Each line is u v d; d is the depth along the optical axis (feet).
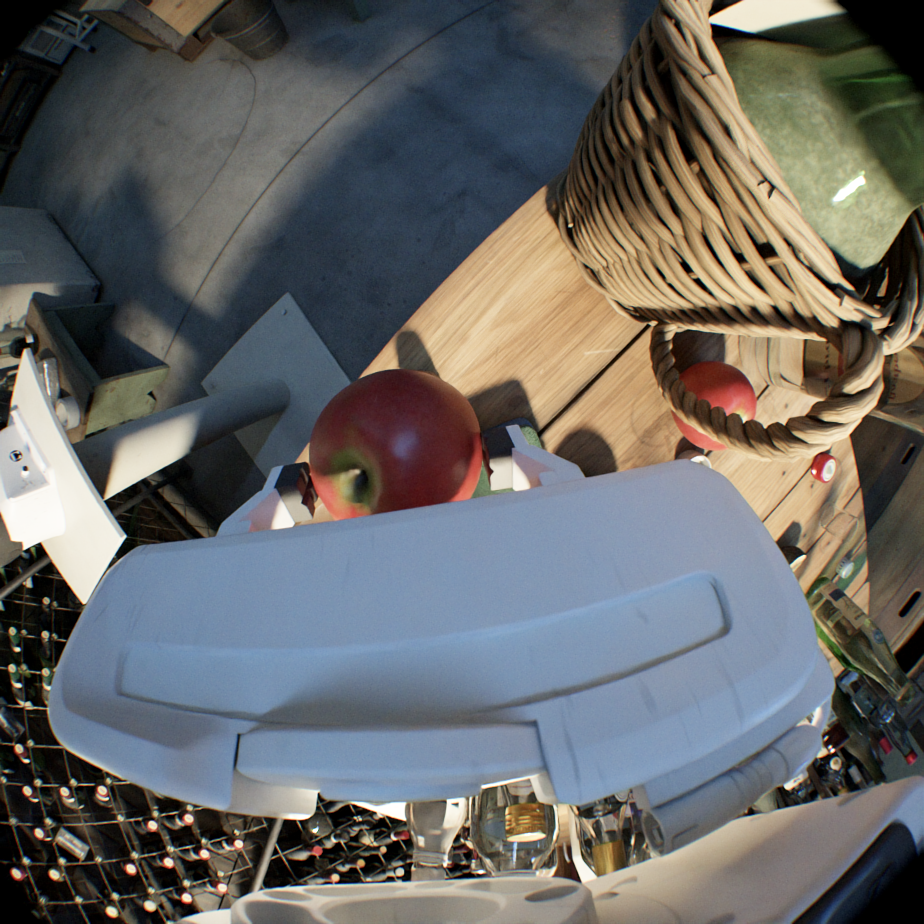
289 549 0.271
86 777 1.251
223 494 4.319
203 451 4.110
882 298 0.208
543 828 0.493
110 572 0.253
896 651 1.366
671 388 0.562
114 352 3.649
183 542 0.293
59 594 2.242
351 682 0.188
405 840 2.654
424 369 0.864
